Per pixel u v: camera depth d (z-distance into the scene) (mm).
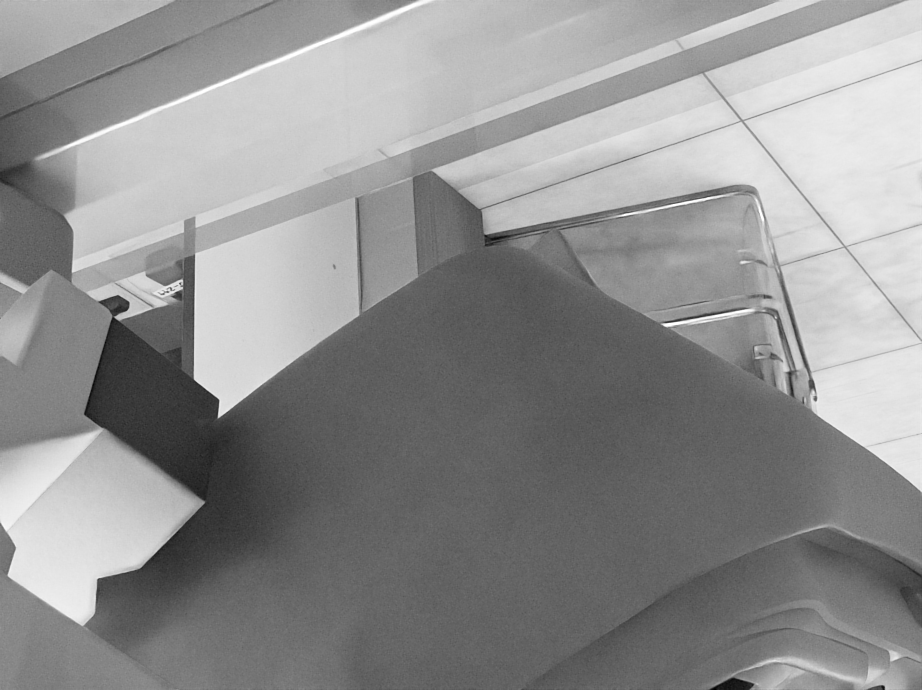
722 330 2103
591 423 100
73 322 107
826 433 108
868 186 2201
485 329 110
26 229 324
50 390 98
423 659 96
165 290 1948
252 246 1886
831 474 104
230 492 112
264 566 106
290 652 99
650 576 95
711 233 2163
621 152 2086
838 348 2671
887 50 1917
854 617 113
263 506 109
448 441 104
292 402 114
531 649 95
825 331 2609
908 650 125
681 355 106
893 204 2250
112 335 109
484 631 96
